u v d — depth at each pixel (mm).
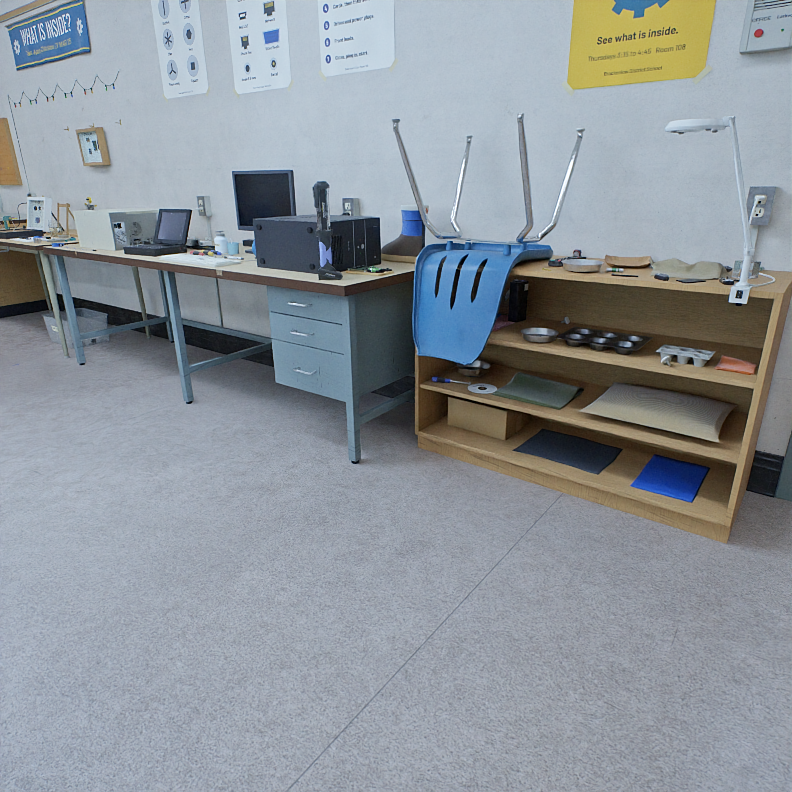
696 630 1469
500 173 2342
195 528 1926
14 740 1201
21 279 5022
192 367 2973
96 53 3751
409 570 1707
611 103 2022
